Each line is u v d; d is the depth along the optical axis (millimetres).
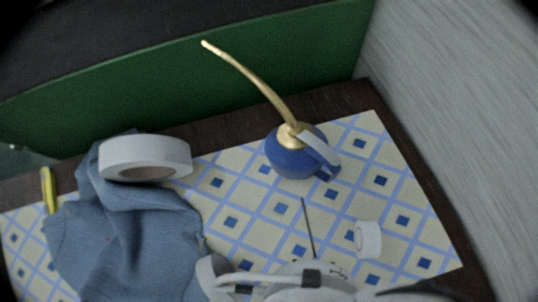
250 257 349
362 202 364
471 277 323
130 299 318
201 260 302
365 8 323
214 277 275
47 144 420
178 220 370
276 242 354
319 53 398
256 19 301
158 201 347
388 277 330
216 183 386
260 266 345
